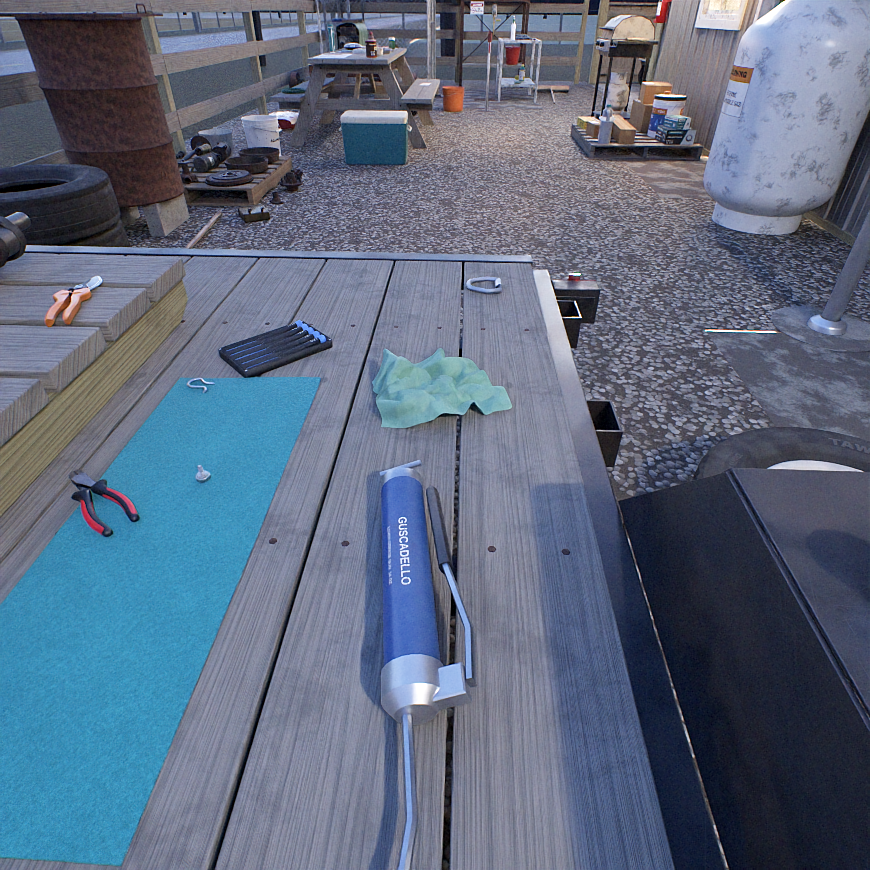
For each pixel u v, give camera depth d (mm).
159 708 537
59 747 508
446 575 605
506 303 1294
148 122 3062
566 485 798
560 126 6656
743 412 1917
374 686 559
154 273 1091
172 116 4587
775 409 1932
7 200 2331
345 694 552
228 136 4744
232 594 643
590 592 652
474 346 1127
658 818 469
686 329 2416
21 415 749
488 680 565
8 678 561
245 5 6007
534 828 463
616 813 472
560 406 958
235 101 5823
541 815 471
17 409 742
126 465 823
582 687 560
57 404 838
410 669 509
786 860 389
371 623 616
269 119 4624
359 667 575
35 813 467
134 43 2887
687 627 565
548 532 726
